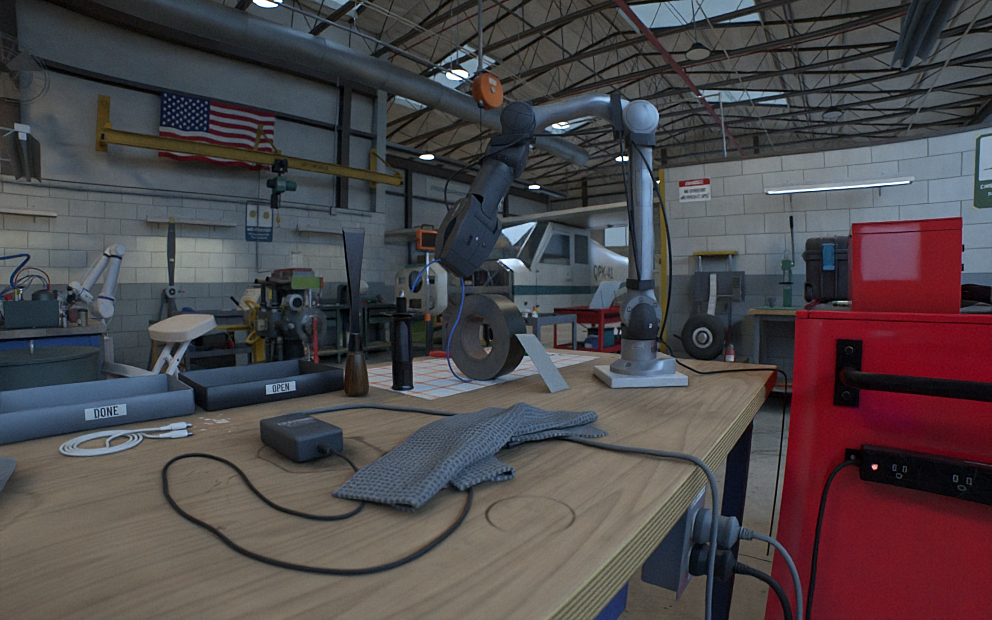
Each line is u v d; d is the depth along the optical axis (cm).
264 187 673.7
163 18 443.2
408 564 26.5
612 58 998.4
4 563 23.0
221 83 606.4
